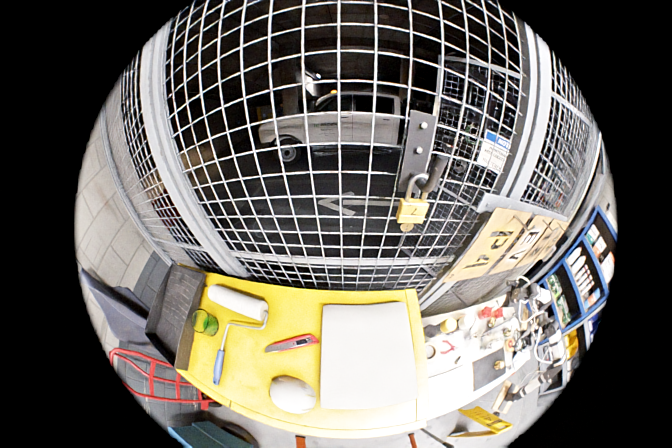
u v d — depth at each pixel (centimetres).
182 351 18.5
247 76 435.1
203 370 19.3
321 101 300.0
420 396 20.4
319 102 301.3
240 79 432.9
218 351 24.5
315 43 351.1
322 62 681.7
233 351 27.7
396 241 207.5
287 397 18.8
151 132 11.1
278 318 38.0
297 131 346.1
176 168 21.0
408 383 22.7
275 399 18.1
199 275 39.1
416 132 17.4
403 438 36.8
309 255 190.7
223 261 45.6
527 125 11.5
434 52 325.6
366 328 34.8
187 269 39.6
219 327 32.1
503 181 22.8
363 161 426.2
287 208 261.8
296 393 20.4
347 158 444.1
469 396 28.0
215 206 277.0
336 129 345.1
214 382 17.4
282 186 321.5
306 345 32.4
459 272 38.1
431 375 44.9
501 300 65.6
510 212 21.8
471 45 145.1
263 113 661.4
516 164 18.4
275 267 175.9
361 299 43.4
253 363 26.7
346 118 326.2
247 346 30.0
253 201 282.2
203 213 33.4
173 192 24.1
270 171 391.3
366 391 22.4
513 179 21.0
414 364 26.4
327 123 334.3
